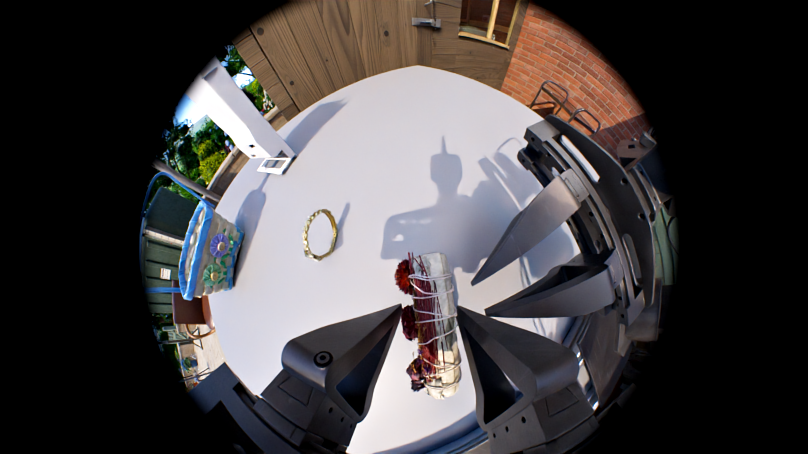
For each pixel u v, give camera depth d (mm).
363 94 284
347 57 265
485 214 171
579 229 57
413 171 191
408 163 195
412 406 115
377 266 162
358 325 54
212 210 100
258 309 152
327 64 250
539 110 876
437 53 408
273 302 155
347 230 175
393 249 166
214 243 106
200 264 77
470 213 172
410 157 198
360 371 51
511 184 181
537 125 51
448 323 77
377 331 57
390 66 403
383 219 175
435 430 99
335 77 324
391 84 296
